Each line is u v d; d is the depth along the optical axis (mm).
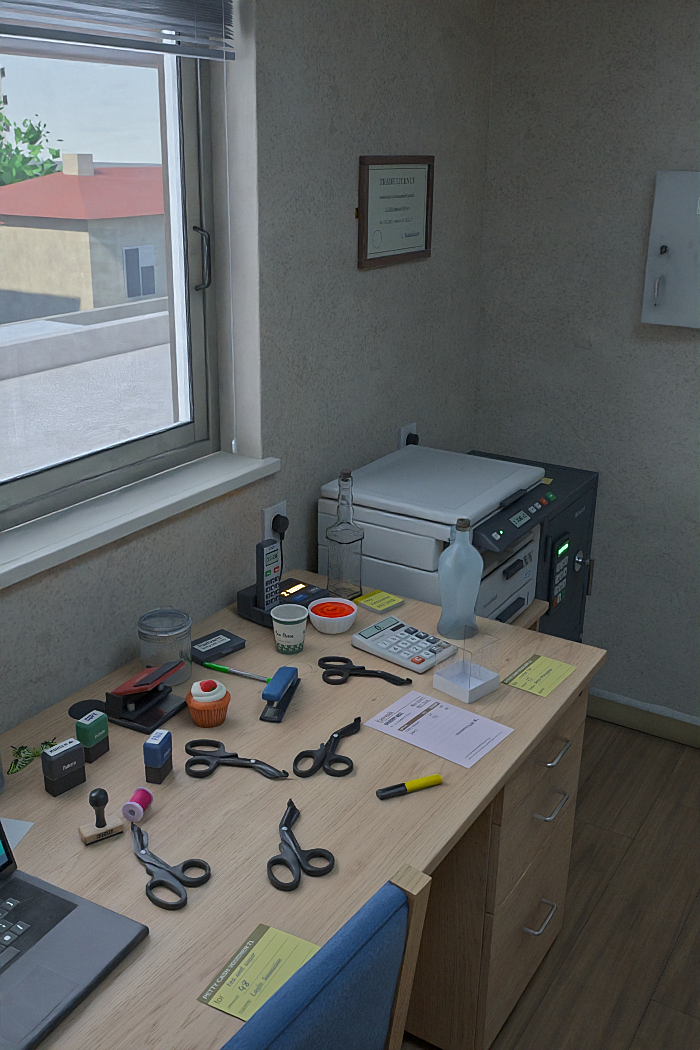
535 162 2776
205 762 1611
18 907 1283
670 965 2207
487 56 2730
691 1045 2008
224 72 1884
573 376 2895
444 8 2488
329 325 2326
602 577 3026
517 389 2998
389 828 1470
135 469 2028
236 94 1972
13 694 1716
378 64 2288
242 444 2218
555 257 2823
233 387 2088
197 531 2059
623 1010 2089
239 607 2106
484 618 2129
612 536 2972
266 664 1928
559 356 2900
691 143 2553
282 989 962
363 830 1465
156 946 1246
